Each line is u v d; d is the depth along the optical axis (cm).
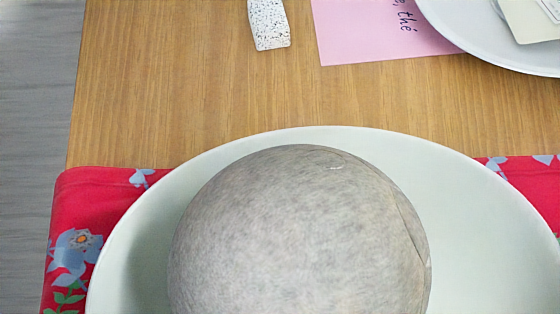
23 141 96.4
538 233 59.5
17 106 94.0
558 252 58.3
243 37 73.7
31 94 93.2
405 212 54.9
